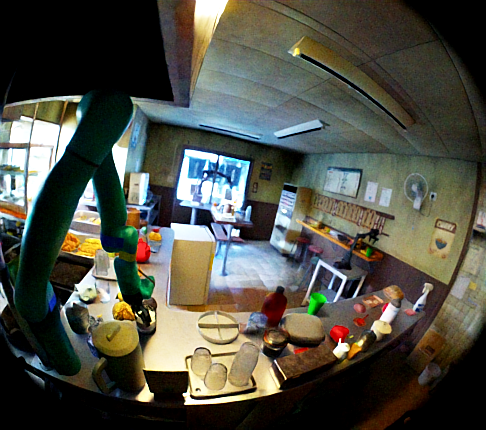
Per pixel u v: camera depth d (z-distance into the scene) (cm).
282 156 461.4
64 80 37.3
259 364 51.7
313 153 395.8
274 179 470.0
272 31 70.9
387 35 42.9
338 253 295.5
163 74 49.2
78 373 26.4
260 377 46.0
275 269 343.2
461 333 69.9
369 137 188.4
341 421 67.6
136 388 30.4
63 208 21.7
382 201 223.5
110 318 54.1
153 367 41.3
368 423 57.0
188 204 298.1
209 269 197.2
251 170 450.4
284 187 434.3
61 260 77.1
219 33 78.7
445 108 63.9
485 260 69.9
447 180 127.3
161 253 119.2
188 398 34.0
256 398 38.1
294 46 78.5
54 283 59.9
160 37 44.3
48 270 21.4
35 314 18.4
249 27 70.6
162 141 379.8
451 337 80.1
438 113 74.2
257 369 49.4
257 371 48.5
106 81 43.8
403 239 183.4
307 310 87.7
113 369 26.3
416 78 59.0
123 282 43.6
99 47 38.1
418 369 93.2
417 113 91.7
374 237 208.7
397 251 189.1
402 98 85.9
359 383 80.5
